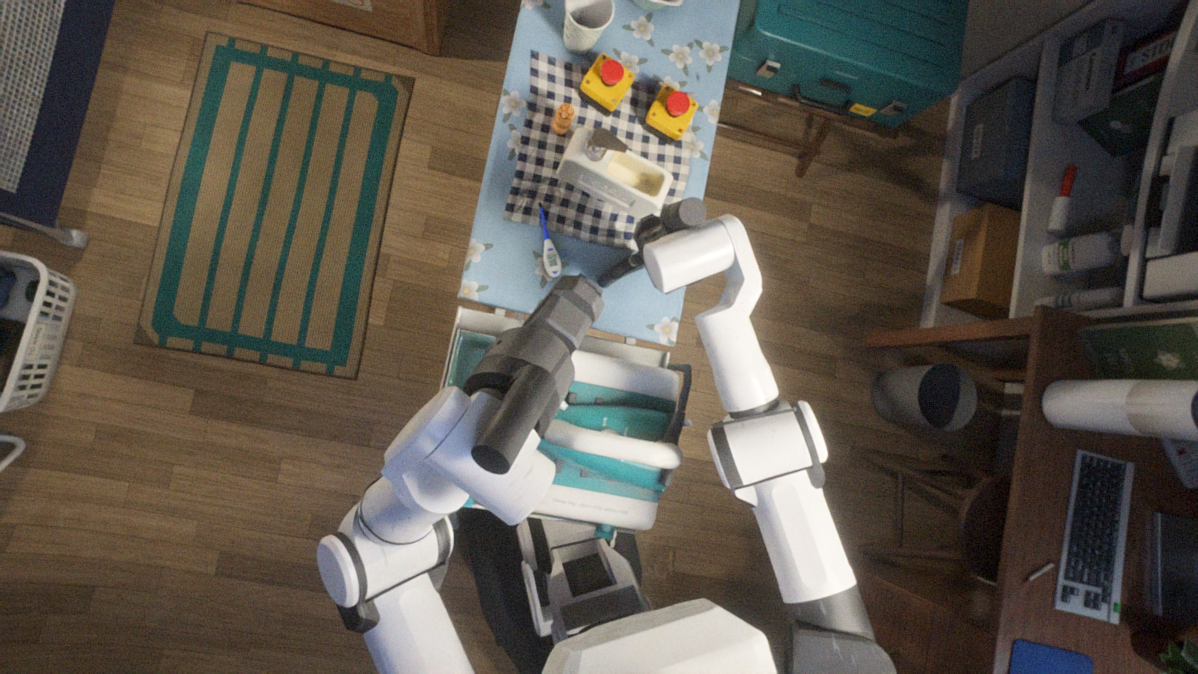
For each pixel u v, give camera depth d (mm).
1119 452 1521
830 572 779
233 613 1822
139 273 1832
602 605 1190
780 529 803
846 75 1562
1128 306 1519
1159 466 1538
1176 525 1516
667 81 1201
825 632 753
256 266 1888
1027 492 1468
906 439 2245
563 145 1156
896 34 1533
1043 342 1501
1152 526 1522
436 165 2006
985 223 2055
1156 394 1246
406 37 1945
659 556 2059
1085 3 1851
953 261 2167
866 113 1707
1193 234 1470
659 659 738
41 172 1596
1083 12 1837
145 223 1843
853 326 2235
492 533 1802
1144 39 1914
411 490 598
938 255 2264
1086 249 1732
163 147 1864
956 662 1539
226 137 1894
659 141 1190
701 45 1218
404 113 1993
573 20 1059
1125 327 1405
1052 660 1448
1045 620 1456
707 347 846
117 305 1816
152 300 1830
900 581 1914
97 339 1801
